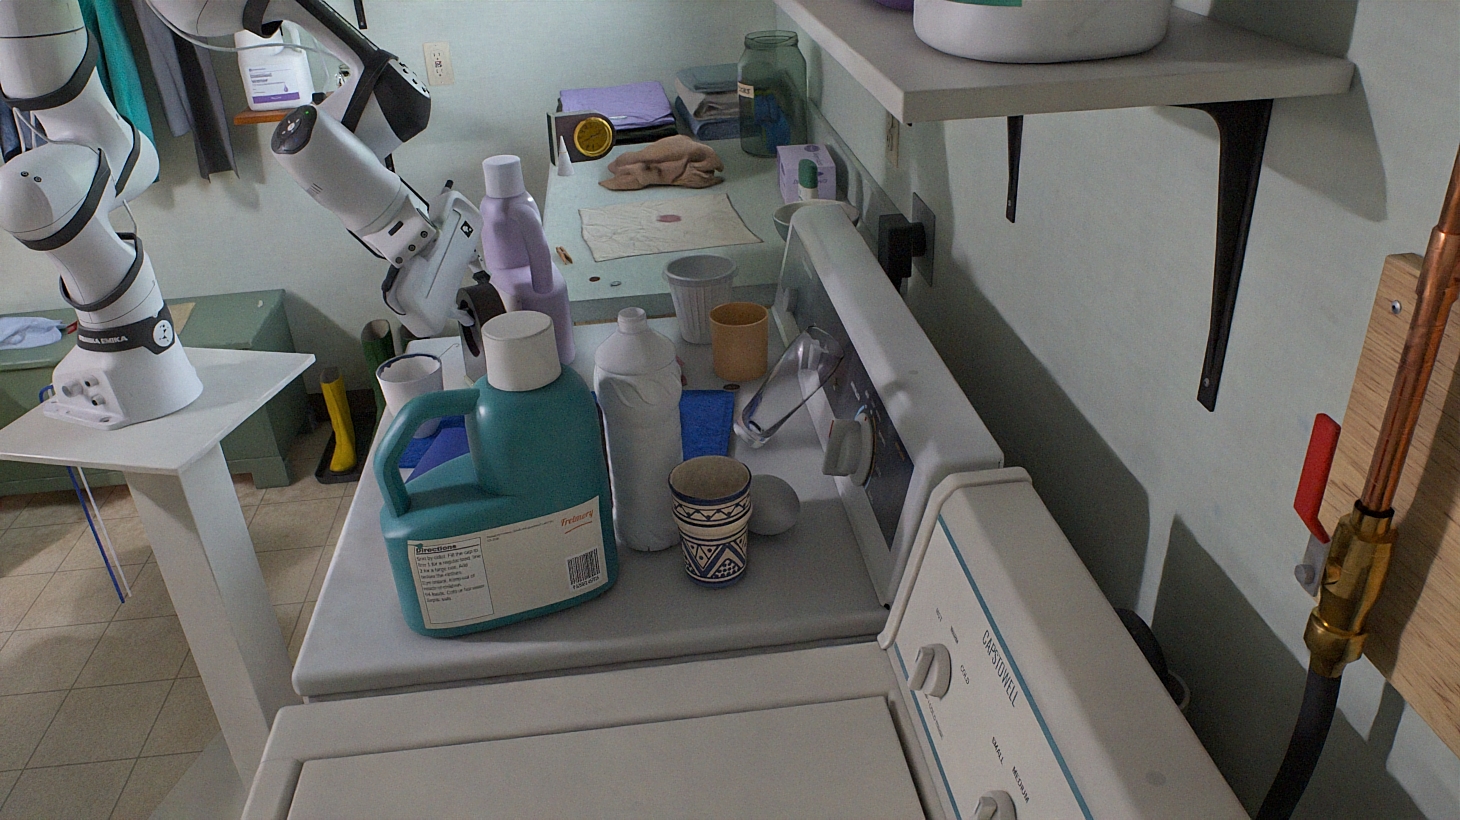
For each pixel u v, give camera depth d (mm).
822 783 830
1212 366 829
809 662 956
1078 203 1061
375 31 2784
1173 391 905
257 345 2839
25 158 1297
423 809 825
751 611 1021
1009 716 727
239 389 1565
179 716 2201
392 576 1095
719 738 876
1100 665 695
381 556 1127
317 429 3261
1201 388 850
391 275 1272
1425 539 591
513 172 1426
